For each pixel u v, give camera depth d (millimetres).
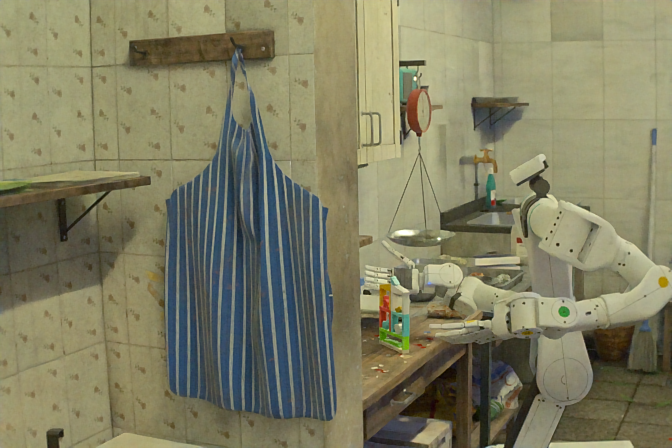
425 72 4316
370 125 2999
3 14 1898
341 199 2074
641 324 5190
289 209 1962
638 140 5083
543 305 2215
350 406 2152
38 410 2032
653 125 5038
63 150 2098
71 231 2132
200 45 2018
